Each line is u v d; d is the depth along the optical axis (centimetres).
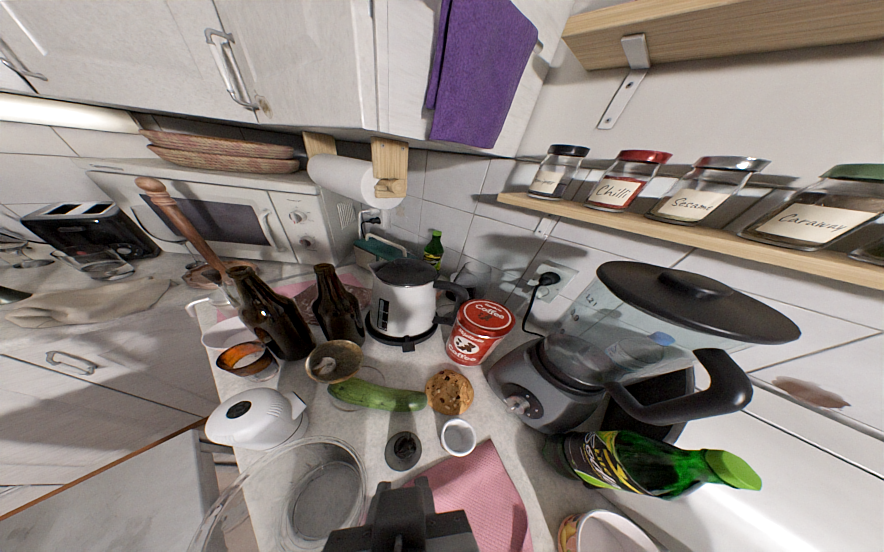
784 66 21.7
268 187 51.4
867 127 20.5
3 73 35.6
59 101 50.6
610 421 35.0
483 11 17.5
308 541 22.3
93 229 53.9
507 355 37.6
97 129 57.1
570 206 31.3
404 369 41.5
